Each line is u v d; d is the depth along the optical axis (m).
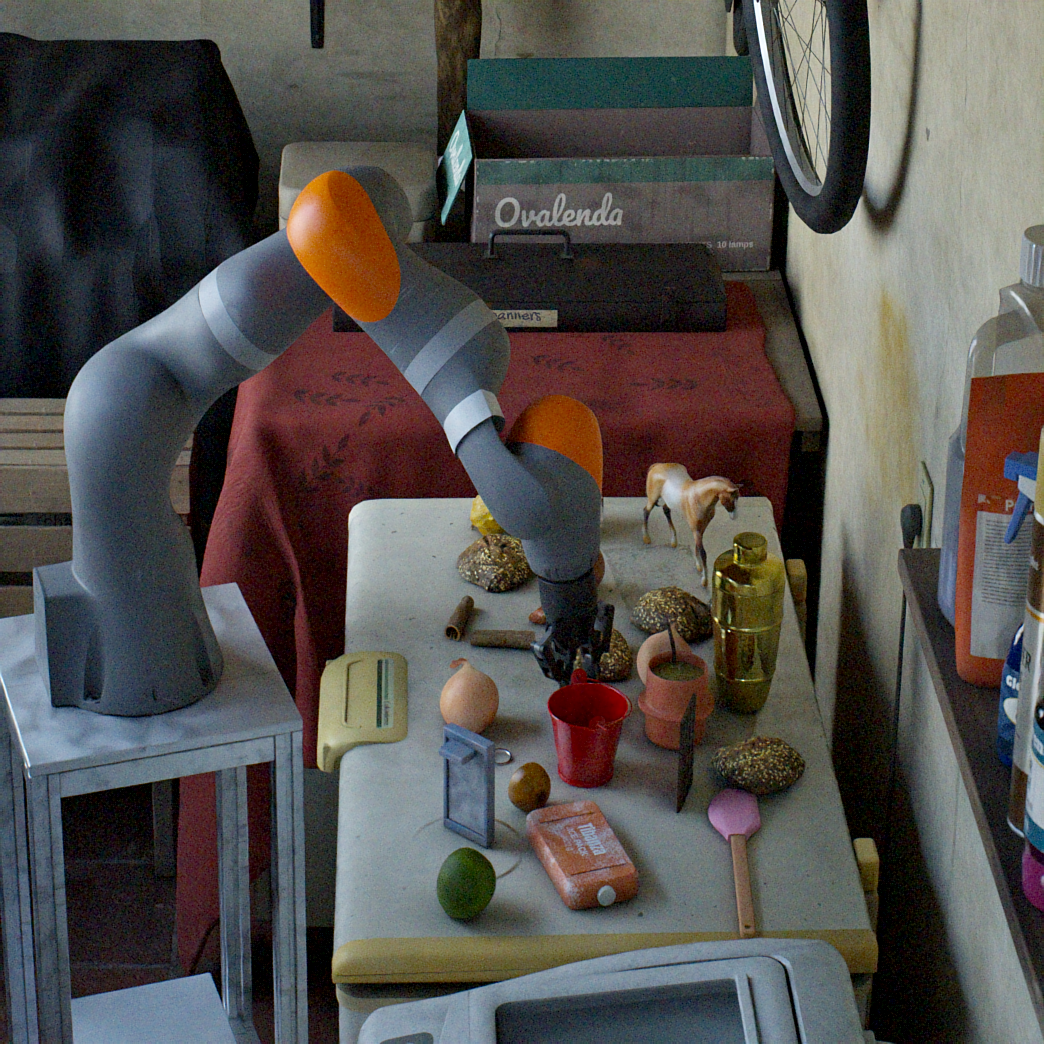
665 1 5.738
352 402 4.432
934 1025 3.518
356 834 3.443
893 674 3.854
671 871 3.391
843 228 4.335
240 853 4.236
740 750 3.570
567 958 3.235
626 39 5.755
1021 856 2.229
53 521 5.307
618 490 4.450
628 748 3.638
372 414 4.388
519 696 3.744
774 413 4.445
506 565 4.008
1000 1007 3.126
